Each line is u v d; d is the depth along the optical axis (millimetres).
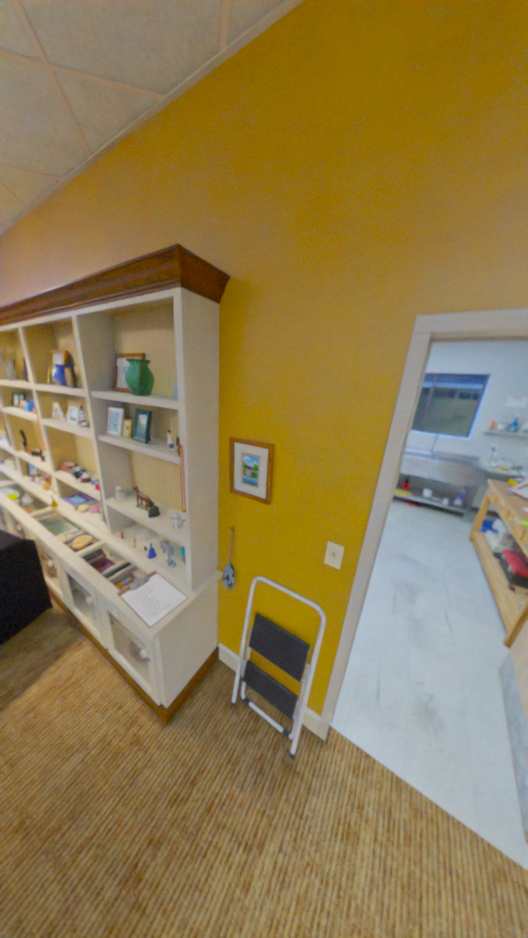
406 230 683
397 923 909
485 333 675
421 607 2286
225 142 880
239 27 737
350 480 946
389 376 793
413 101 613
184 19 726
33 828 1060
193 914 906
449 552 3112
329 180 747
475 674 1756
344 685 1648
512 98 534
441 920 917
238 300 1008
